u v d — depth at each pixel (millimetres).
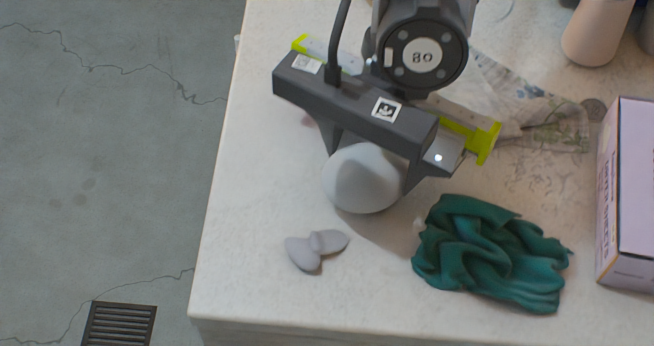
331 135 682
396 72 529
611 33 759
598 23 751
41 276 1667
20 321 1615
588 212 717
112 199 1765
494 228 685
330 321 661
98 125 1868
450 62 521
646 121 698
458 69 524
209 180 1793
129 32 2017
